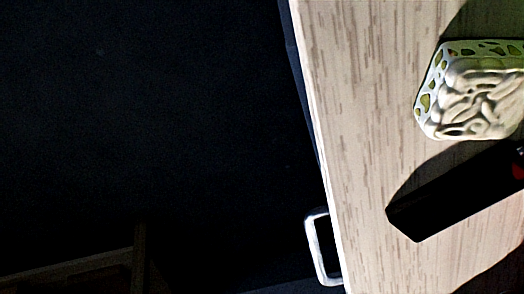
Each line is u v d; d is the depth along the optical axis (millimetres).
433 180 293
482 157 280
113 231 1702
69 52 1241
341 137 264
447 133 240
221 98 1381
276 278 1839
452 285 376
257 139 1496
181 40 1250
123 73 1295
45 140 1413
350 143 268
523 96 229
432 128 237
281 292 1801
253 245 1839
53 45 1224
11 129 1376
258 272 1871
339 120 256
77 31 1206
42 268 1614
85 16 1184
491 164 276
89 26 1201
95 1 1162
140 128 1420
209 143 1486
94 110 1363
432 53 235
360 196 298
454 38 229
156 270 1672
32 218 1617
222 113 1416
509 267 367
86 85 1308
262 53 1300
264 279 1846
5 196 1540
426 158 282
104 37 1224
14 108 1333
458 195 288
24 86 1292
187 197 1630
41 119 1365
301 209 1733
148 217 1674
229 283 1866
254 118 1441
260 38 1270
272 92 1386
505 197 295
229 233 1778
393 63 237
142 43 1245
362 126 261
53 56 1244
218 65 1309
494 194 290
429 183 293
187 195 1624
